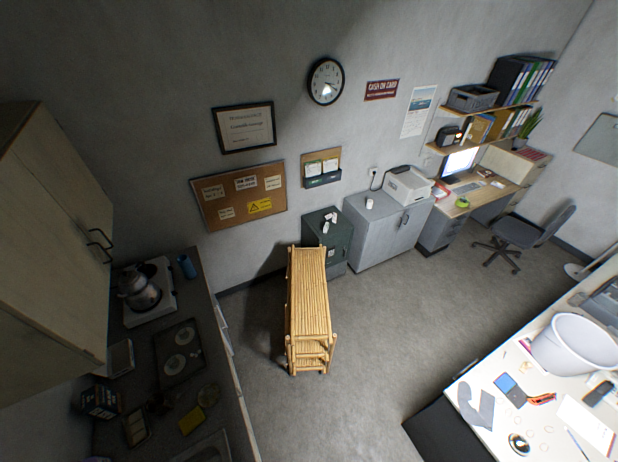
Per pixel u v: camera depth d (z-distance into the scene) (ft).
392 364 7.381
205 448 3.638
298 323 5.621
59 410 3.277
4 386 2.324
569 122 9.818
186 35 4.077
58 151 3.431
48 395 3.193
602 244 10.080
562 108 9.869
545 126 10.492
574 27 8.803
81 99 3.958
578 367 4.065
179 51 4.160
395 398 6.757
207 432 3.768
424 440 5.518
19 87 3.574
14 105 3.287
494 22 6.956
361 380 7.039
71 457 3.207
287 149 6.327
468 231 11.814
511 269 10.227
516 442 3.707
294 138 6.226
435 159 9.817
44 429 2.978
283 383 6.904
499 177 10.798
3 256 1.979
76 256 2.975
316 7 4.702
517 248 11.125
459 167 10.024
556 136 10.285
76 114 4.039
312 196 7.819
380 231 8.335
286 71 5.156
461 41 6.821
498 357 4.716
